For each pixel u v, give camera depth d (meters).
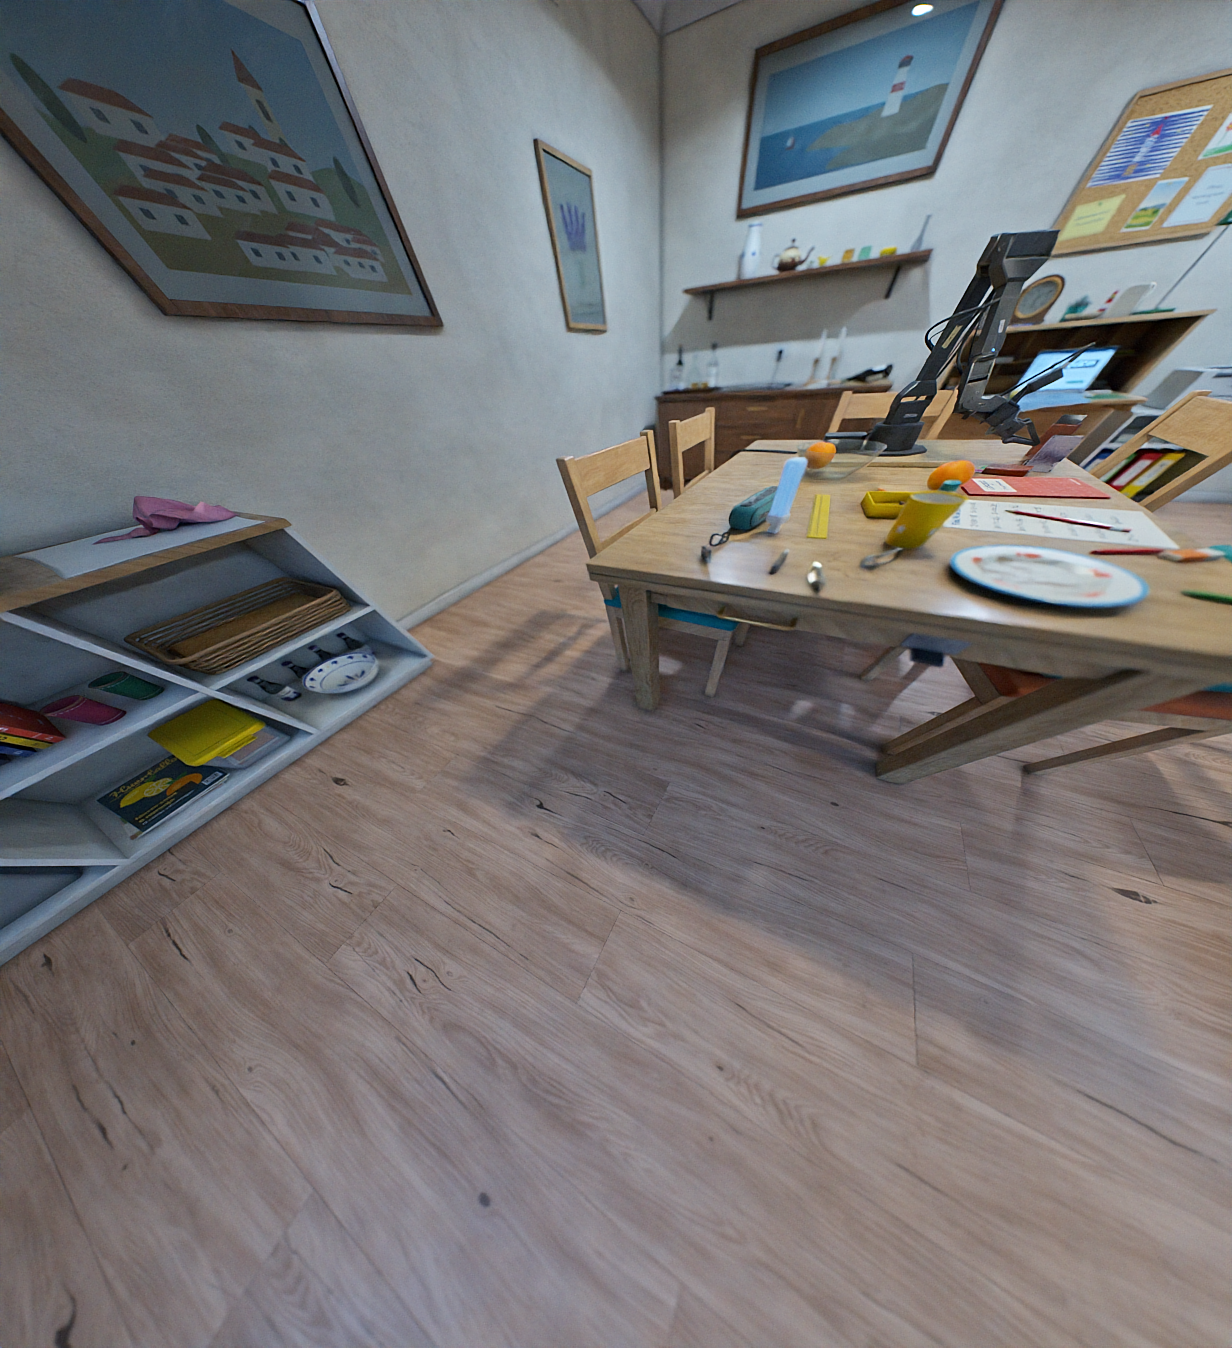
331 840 0.892
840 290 2.031
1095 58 1.324
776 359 2.391
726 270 2.135
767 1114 0.527
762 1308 0.420
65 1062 0.617
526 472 1.914
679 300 2.328
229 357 0.897
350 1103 0.561
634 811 0.899
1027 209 1.619
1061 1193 0.463
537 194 1.403
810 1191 0.476
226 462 0.960
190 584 0.976
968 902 0.709
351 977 0.681
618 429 2.512
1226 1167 0.470
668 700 1.189
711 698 1.183
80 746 0.709
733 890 0.752
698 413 2.522
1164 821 0.801
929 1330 0.404
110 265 0.721
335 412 1.120
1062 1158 0.483
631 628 0.760
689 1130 0.520
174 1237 0.480
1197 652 0.340
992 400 0.750
